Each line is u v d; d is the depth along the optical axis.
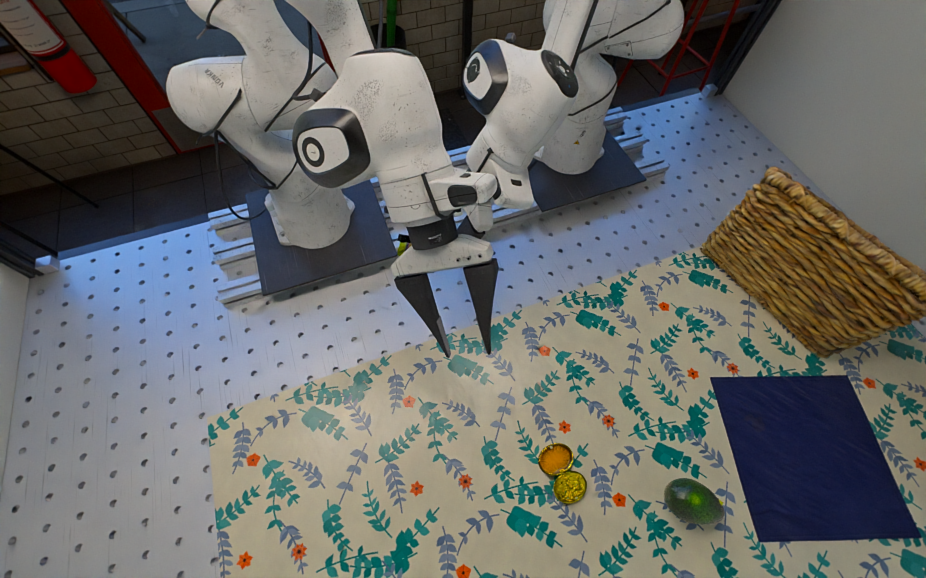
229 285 0.875
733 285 0.944
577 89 0.540
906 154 0.905
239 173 2.136
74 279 0.920
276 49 0.589
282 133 0.737
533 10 2.252
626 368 0.845
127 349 0.844
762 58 1.128
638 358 0.856
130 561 0.672
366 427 0.779
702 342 0.875
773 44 1.091
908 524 0.718
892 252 0.848
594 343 0.870
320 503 0.717
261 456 0.751
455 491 0.730
